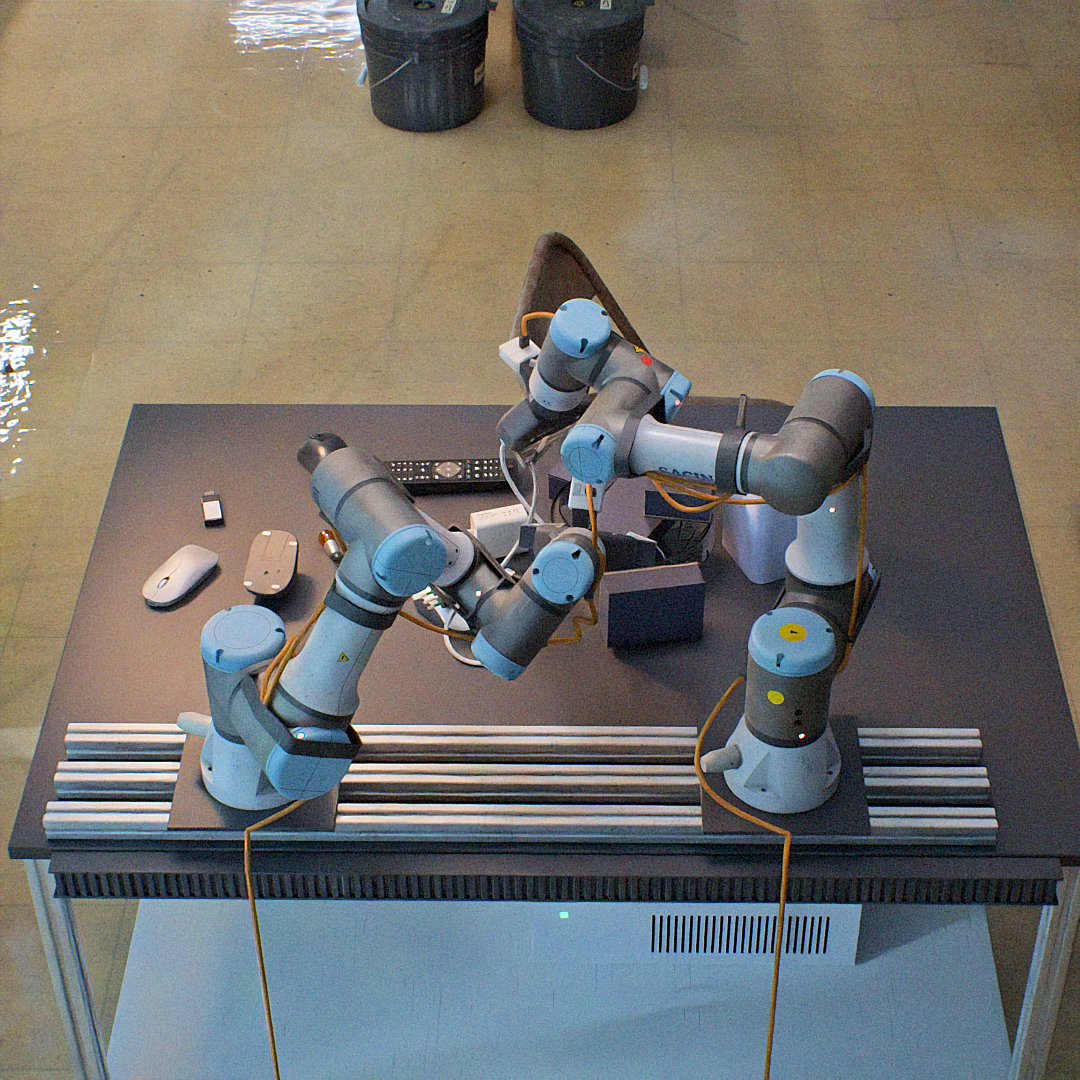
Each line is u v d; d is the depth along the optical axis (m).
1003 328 4.506
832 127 5.178
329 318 4.552
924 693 2.537
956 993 2.875
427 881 2.337
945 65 5.421
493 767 2.405
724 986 2.887
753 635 2.259
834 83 5.351
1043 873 2.323
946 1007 2.857
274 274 4.687
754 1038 2.820
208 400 4.325
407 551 2.088
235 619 2.282
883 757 2.440
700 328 4.514
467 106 5.170
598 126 5.174
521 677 2.563
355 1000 2.873
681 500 2.630
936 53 5.472
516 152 5.094
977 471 2.867
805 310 4.564
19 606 3.842
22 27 5.619
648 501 2.639
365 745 2.439
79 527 4.014
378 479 2.160
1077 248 4.748
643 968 2.911
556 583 2.227
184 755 2.414
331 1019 2.849
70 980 2.514
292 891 2.351
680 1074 2.777
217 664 2.248
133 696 2.542
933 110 5.240
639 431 2.204
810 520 2.278
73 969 2.501
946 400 4.309
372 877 2.338
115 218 4.873
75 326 4.535
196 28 5.608
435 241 4.788
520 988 2.886
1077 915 2.416
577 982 2.894
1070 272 4.672
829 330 4.505
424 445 2.919
